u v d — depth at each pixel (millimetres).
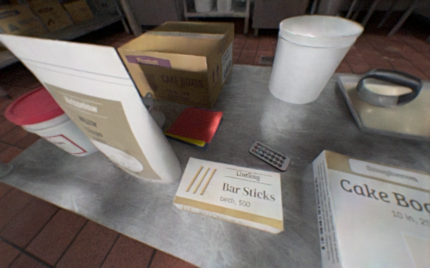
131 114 224
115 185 426
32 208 628
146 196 401
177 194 342
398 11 1759
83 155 497
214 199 330
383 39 1555
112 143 284
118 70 176
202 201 329
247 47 1615
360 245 257
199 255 314
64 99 263
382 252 250
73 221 586
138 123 234
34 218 601
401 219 278
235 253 313
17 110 384
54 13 1618
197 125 532
